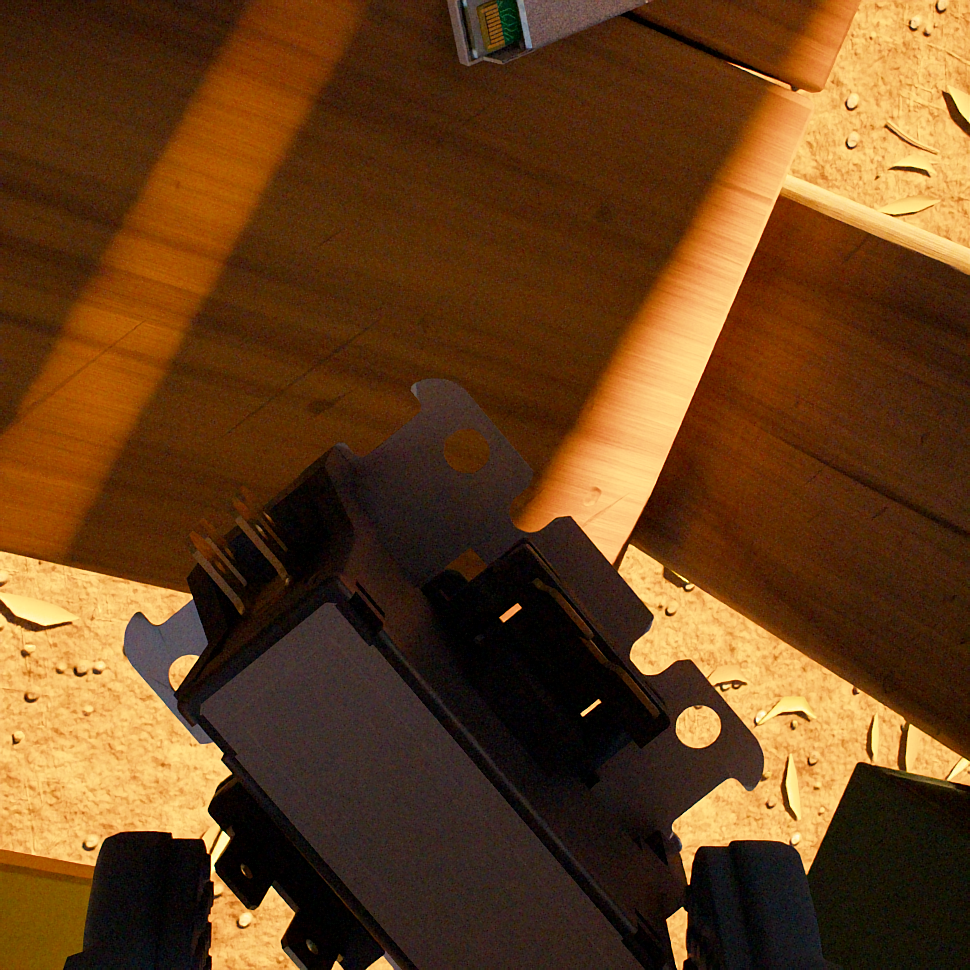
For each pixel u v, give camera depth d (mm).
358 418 519
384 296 513
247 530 262
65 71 460
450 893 245
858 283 549
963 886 442
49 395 481
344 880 245
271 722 243
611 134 528
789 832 2008
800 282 563
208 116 478
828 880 466
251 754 244
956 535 514
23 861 666
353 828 244
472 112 509
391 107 498
